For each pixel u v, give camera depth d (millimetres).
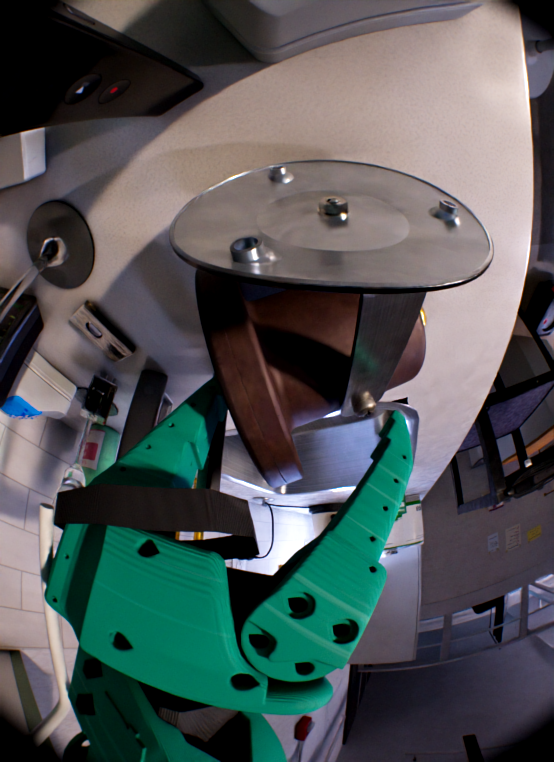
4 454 186
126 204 83
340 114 54
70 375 200
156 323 151
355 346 60
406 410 242
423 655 1789
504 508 1642
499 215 73
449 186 71
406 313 55
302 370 84
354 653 841
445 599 1422
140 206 86
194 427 69
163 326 153
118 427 302
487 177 59
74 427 329
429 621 2862
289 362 83
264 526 821
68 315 136
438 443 342
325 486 609
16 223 64
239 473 521
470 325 143
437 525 2006
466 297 124
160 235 101
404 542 756
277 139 67
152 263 114
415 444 332
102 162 60
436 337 156
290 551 931
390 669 1081
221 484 554
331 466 628
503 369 1428
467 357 172
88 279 115
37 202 61
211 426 81
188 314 146
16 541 147
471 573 1449
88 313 131
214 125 59
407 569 1109
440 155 60
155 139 59
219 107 52
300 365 84
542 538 1109
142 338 162
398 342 65
